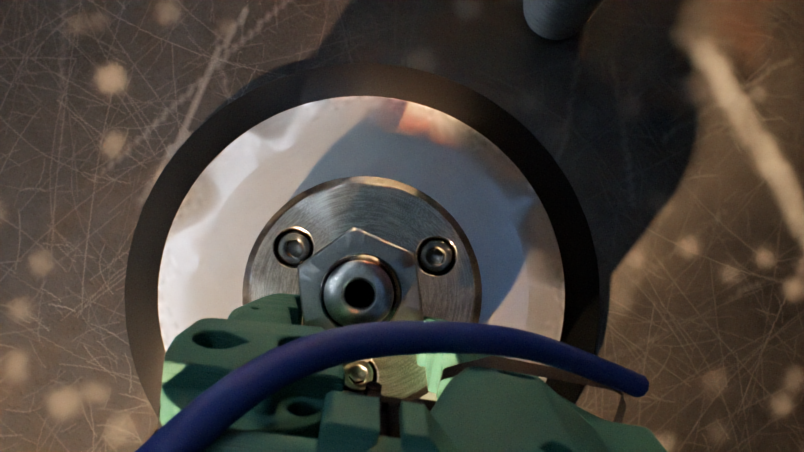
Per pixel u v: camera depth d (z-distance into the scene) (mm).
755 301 200
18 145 199
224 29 202
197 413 59
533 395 81
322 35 202
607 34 204
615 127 203
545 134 202
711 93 204
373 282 128
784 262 201
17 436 194
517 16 204
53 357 195
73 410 194
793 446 198
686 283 200
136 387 195
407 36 203
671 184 202
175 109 200
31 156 198
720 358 199
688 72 204
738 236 201
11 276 196
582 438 80
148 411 195
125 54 201
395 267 142
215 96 201
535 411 77
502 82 203
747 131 203
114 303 196
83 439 194
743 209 202
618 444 89
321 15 203
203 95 201
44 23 201
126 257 197
